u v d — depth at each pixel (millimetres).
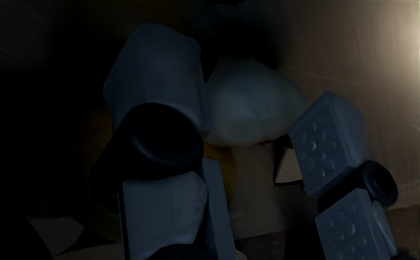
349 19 188
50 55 180
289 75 217
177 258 67
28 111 210
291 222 424
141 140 71
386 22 194
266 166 305
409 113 269
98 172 79
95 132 184
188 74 84
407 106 262
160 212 73
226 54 188
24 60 180
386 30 198
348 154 112
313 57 207
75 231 358
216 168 81
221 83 183
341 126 115
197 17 174
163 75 81
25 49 175
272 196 356
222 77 185
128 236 72
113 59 188
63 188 192
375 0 181
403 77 234
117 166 75
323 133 116
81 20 166
